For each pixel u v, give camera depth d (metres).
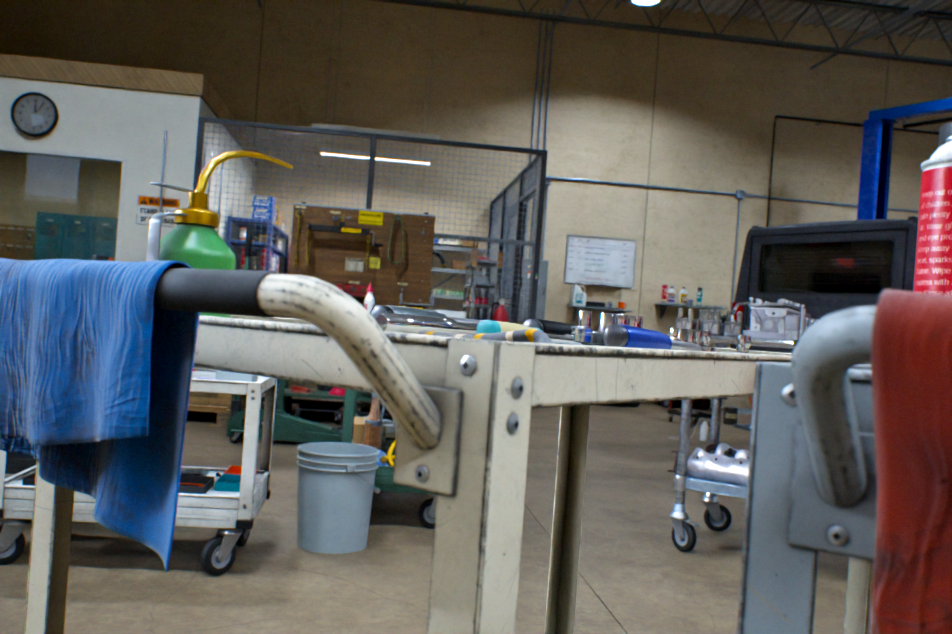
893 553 0.352
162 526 0.604
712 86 11.529
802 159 11.678
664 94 11.454
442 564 0.542
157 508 0.611
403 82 11.061
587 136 11.339
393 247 7.482
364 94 11.006
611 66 11.370
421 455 0.552
